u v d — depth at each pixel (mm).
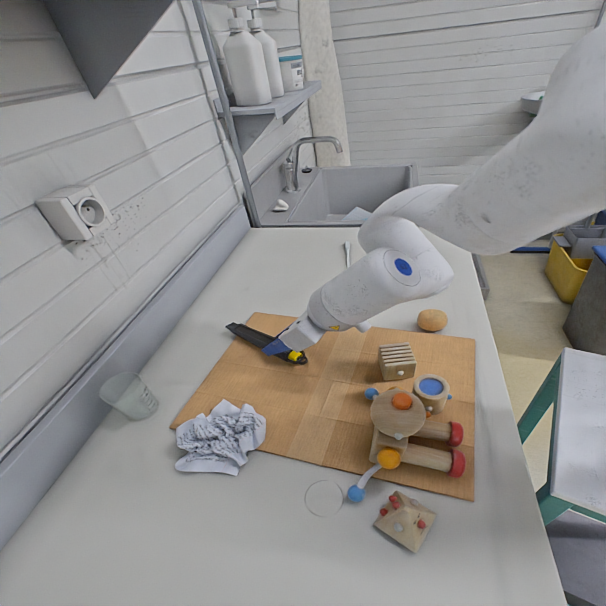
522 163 236
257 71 858
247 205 1103
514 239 290
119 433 521
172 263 747
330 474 446
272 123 1274
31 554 403
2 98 421
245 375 587
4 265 424
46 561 396
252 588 359
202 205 849
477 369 559
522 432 809
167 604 355
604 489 436
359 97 2010
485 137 2056
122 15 452
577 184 216
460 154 2147
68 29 474
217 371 599
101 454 496
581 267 2132
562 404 535
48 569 389
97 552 398
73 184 508
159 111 682
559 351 1646
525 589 340
